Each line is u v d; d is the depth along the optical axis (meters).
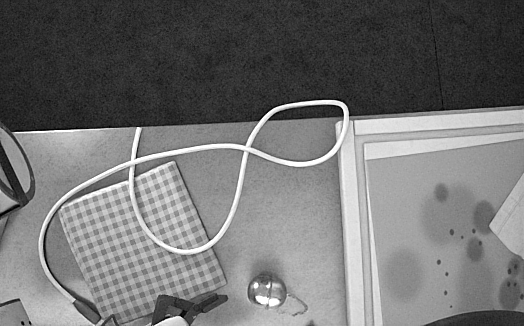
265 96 1.601
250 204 0.684
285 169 0.692
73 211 0.677
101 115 1.598
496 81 1.598
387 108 1.588
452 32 1.633
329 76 1.610
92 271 0.661
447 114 0.702
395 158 0.662
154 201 0.680
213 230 0.678
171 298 0.566
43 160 0.699
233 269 0.667
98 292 0.655
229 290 0.662
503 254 0.633
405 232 0.643
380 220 0.647
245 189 0.688
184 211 0.668
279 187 0.687
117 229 0.674
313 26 1.643
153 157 0.688
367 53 1.623
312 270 0.665
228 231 0.677
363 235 0.650
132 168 0.685
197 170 0.694
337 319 0.651
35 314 0.656
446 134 0.673
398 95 1.595
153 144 0.701
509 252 0.633
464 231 0.641
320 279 0.662
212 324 0.653
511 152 0.660
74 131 0.706
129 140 0.703
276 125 0.704
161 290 0.657
